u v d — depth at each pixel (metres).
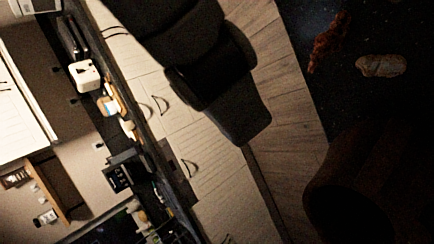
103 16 1.442
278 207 2.221
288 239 2.317
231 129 0.060
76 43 1.444
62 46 1.768
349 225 0.270
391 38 0.263
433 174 0.224
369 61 0.276
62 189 1.672
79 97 1.797
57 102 1.718
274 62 1.473
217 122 0.055
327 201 0.285
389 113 0.301
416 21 0.239
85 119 1.817
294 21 0.346
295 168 1.777
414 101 0.273
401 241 0.189
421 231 0.324
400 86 0.278
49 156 1.650
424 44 0.242
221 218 1.787
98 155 1.842
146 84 1.559
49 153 1.652
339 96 0.345
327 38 0.266
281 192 2.068
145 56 1.578
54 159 1.665
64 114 1.736
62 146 1.704
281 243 2.152
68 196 1.688
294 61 1.355
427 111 0.267
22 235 1.504
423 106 0.268
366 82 0.306
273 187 2.132
